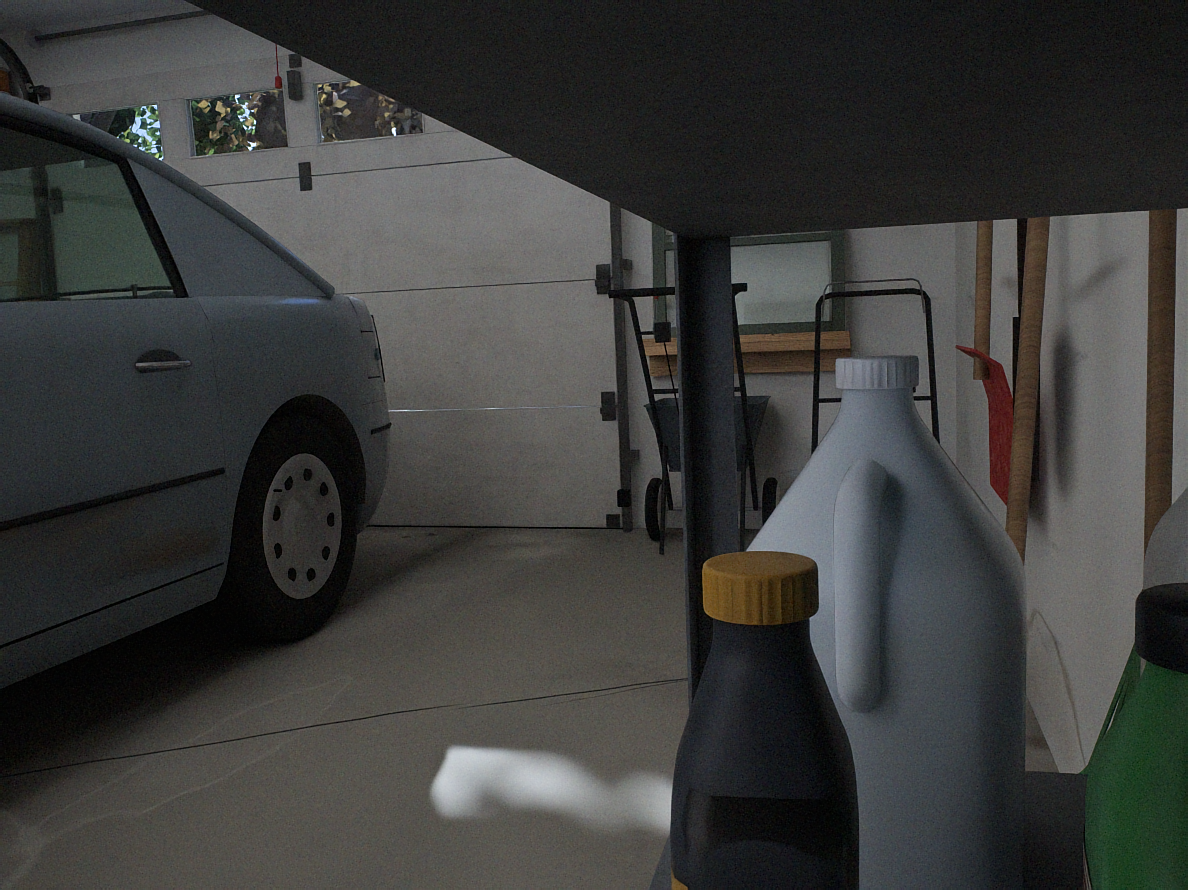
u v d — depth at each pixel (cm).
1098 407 149.1
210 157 462.4
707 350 70.9
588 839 166.2
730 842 29.6
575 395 430.2
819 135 34.1
